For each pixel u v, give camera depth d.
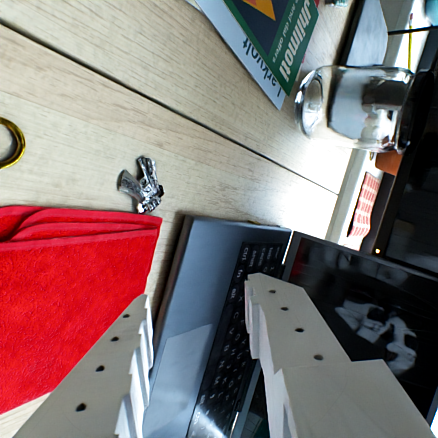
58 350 0.211
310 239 0.448
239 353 0.427
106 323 0.237
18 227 0.176
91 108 0.194
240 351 0.427
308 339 0.075
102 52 0.191
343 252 0.429
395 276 0.402
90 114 0.195
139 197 0.235
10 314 0.180
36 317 0.193
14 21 0.154
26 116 0.168
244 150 0.333
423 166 0.432
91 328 0.227
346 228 0.734
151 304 0.285
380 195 0.887
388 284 0.405
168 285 0.285
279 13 0.307
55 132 0.182
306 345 0.073
